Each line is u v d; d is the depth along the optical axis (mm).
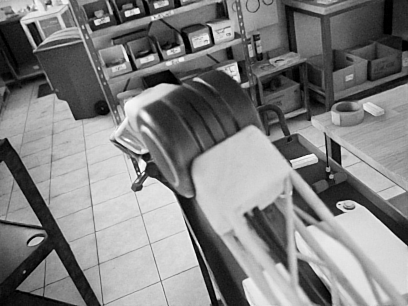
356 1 2539
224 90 418
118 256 2256
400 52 2929
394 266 797
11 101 5156
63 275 2223
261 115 3104
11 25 5209
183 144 395
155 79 2913
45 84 5480
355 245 368
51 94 5059
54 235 1423
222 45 2602
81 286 1556
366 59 2944
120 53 2673
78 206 2771
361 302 419
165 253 2193
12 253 1391
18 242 1437
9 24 5197
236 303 861
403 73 2980
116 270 2165
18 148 3839
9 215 2865
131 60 2731
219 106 410
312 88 3135
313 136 2886
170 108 408
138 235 2370
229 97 415
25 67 5514
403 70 3022
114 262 2221
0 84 5392
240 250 437
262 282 406
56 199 2911
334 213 1028
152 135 414
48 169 3338
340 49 3358
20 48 5882
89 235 2472
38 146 3781
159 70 2950
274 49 3167
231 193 382
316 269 868
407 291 747
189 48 2632
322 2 2582
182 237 2272
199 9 2846
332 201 1068
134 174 2972
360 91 2923
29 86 5574
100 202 2755
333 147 1444
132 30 2766
